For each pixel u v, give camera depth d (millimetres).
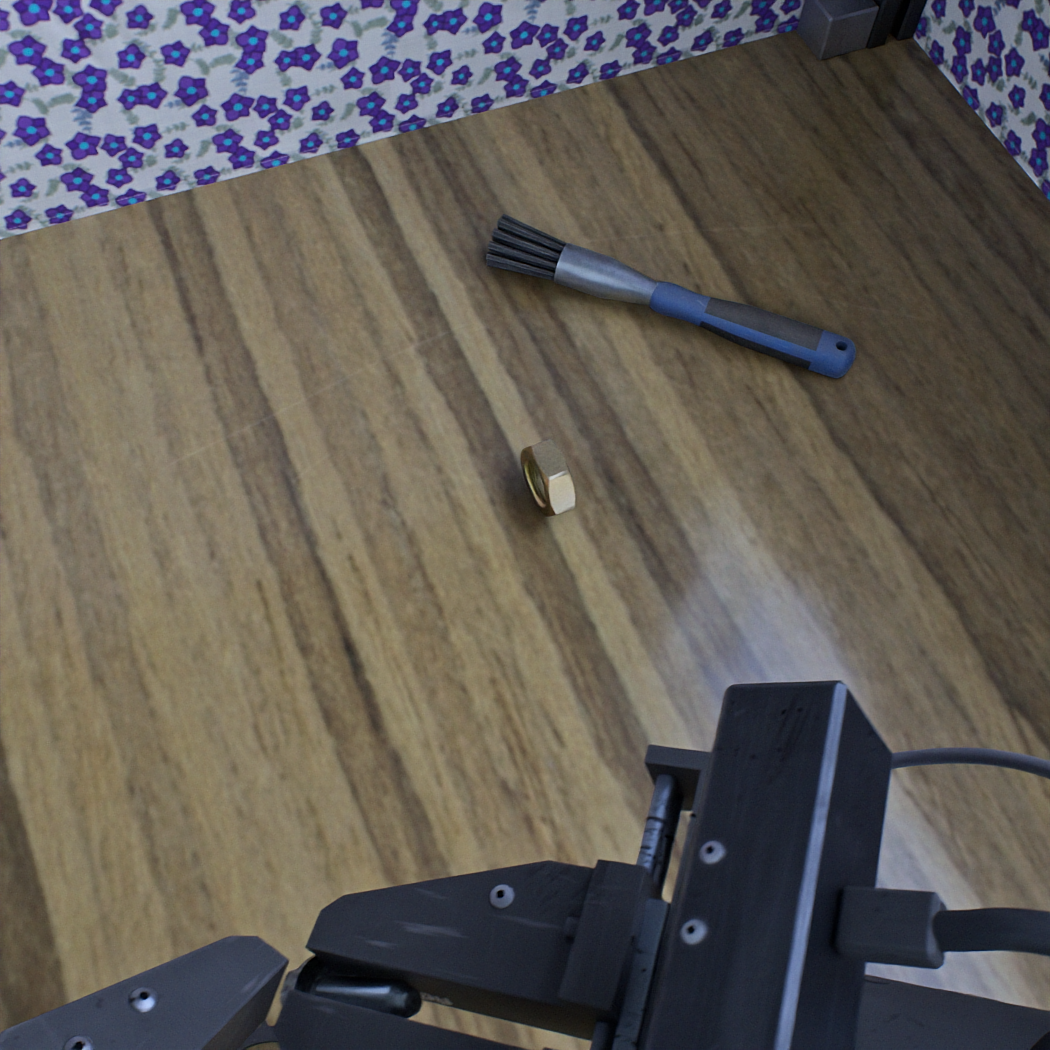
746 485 700
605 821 601
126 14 687
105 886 582
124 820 598
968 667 646
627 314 761
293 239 788
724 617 658
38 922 574
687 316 742
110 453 704
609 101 857
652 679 639
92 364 736
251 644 646
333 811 602
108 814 600
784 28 893
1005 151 838
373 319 756
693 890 223
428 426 717
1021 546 683
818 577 671
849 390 735
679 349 748
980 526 689
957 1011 242
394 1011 295
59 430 712
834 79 872
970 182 823
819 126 847
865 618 659
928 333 757
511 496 694
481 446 711
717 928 215
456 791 608
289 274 774
